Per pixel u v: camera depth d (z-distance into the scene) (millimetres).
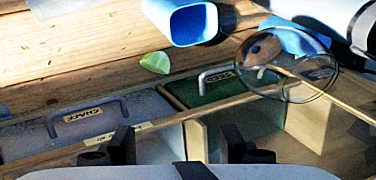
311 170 131
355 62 841
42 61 559
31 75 564
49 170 135
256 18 681
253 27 696
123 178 121
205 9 533
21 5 505
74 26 550
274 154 166
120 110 596
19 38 527
